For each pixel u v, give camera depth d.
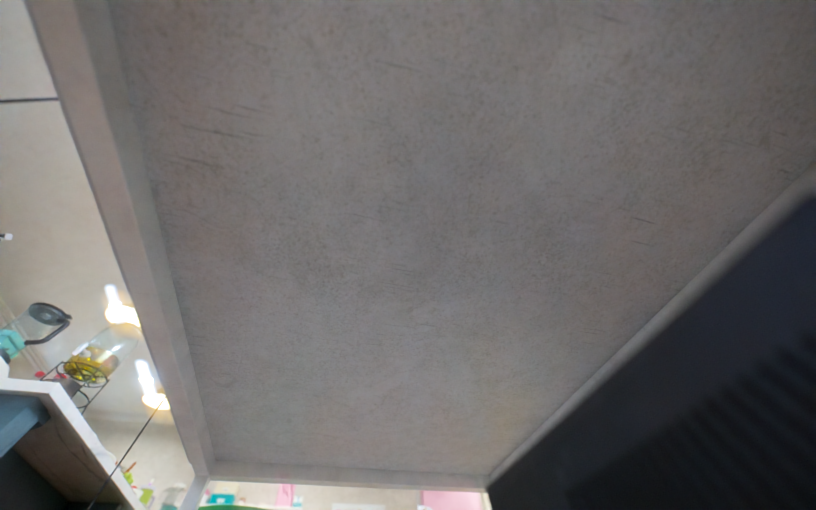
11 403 0.887
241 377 0.776
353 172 0.475
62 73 0.346
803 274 0.119
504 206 0.520
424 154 0.463
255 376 0.776
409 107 0.424
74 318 3.023
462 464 1.149
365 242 0.552
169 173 0.465
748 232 0.558
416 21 0.369
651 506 0.155
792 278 0.121
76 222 2.417
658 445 0.157
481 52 0.390
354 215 0.519
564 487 0.211
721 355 0.139
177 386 0.706
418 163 0.471
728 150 0.477
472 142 0.455
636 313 0.691
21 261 2.610
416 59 0.391
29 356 3.245
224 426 0.916
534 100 0.425
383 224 0.531
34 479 1.205
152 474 3.613
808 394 0.112
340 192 0.494
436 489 1.158
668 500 0.149
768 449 0.119
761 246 0.132
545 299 0.654
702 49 0.397
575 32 0.381
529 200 0.515
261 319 0.657
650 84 0.419
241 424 0.913
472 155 0.467
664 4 0.368
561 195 0.512
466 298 0.643
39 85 1.871
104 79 0.362
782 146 0.477
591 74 0.409
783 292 0.123
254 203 0.499
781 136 0.468
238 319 0.654
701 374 0.145
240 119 0.425
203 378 0.772
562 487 0.212
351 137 0.444
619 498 0.172
